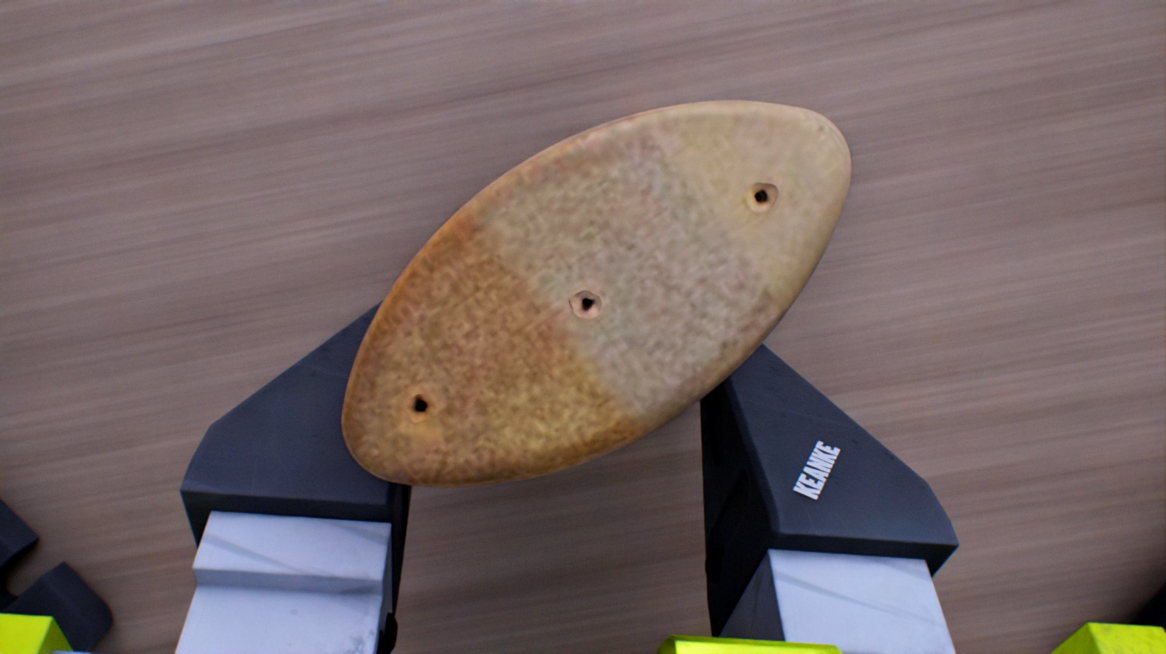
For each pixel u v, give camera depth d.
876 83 0.192
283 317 0.202
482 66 0.193
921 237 0.197
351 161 0.197
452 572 0.211
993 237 0.197
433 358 0.093
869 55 0.191
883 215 0.196
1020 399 0.202
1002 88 0.192
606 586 0.211
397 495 0.115
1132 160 0.194
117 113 0.196
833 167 0.089
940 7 0.190
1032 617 0.210
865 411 0.203
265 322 0.203
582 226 0.091
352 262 0.200
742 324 0.092
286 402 0.123
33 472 0.209
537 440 0.094
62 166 0.198
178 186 0.198
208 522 0.109
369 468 0.096
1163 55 0.190
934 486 0.206
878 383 0.202
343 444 0.117
